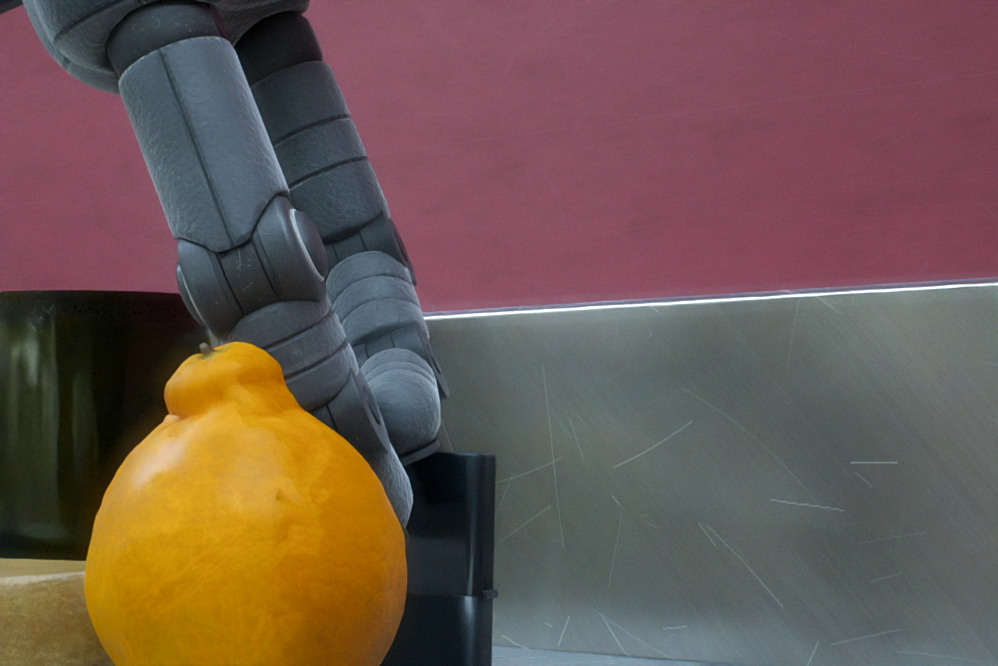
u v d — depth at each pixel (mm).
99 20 583
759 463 661
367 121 818
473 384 743
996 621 604
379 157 813
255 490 512
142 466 523
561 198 752
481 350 740
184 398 534
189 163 575
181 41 581
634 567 693
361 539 521
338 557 515
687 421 680
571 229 748
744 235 699
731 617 666
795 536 651
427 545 619
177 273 579
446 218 789
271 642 509
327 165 653
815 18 682
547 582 718
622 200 733
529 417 725
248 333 575
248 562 507
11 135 976
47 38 620
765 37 695
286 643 510
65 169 947
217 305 571
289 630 509
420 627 618
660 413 687
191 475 515
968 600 610
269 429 522
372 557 523
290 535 510
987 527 607
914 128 656
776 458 657
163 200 581
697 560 676
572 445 712
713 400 673
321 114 655
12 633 566
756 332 663
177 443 523
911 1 658
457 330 748
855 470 637
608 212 737
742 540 664
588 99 745
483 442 739
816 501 646
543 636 718
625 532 696
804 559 649
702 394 676
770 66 693
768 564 658
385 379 608
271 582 507
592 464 706
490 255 774
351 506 522
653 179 725
